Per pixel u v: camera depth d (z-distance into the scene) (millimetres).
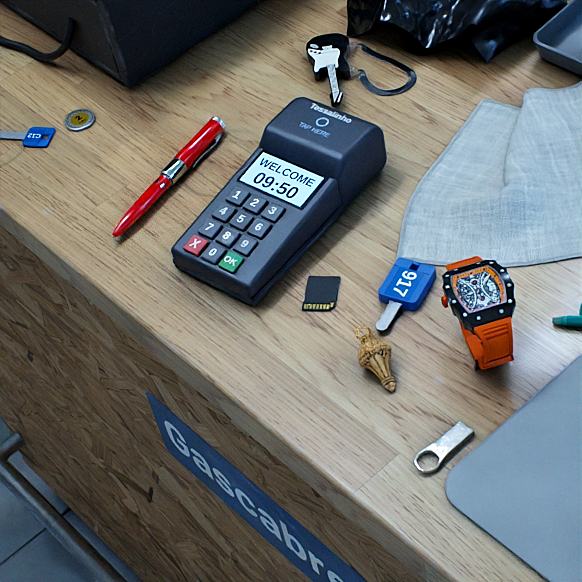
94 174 1122
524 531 840
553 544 831
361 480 886
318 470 899
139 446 1421
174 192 1094
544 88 1102
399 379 936
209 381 964
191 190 1092
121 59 1158
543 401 902
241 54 1198
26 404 1757
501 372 927
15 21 1281
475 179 1050
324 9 1223
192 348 982
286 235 1000
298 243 1010
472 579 827
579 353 928
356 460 897
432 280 986
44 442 1820
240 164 1104
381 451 899
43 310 1387
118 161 1128
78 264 1056
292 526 1166
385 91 1135
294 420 926
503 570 828
